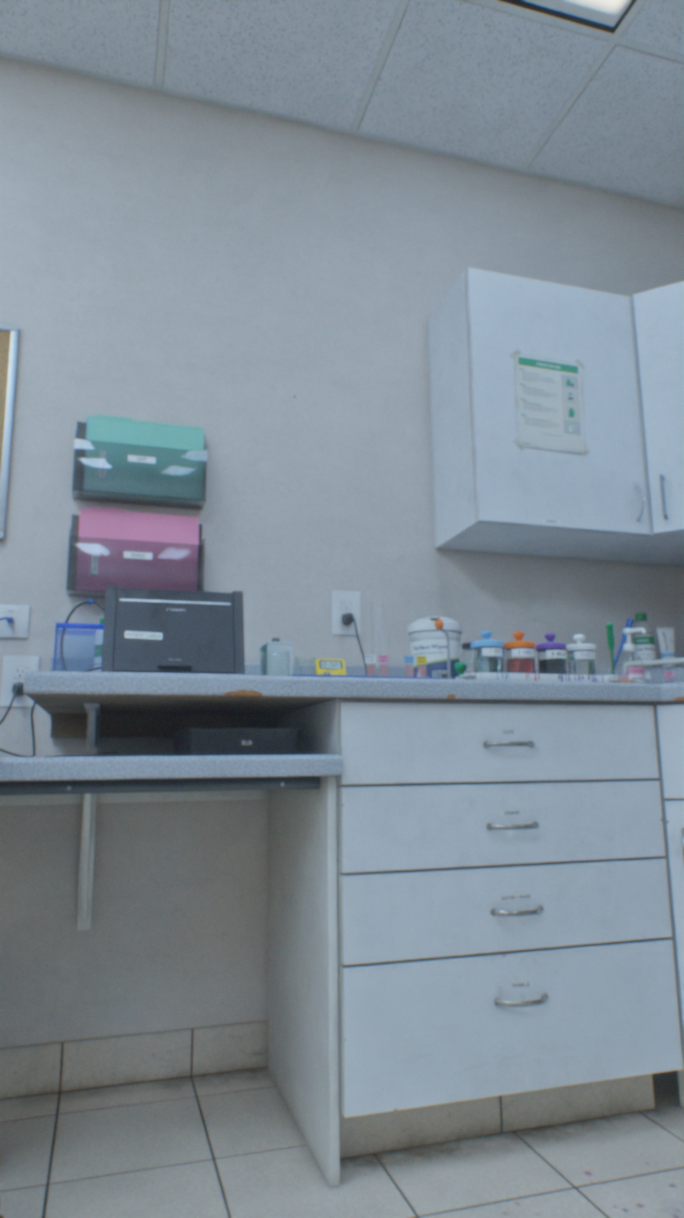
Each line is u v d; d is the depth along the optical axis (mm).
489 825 1595
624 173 2721
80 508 2053
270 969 1965
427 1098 1469
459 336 2255
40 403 2106
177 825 2011
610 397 2283
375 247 2495
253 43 2213
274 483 2254
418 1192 1390
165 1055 1900
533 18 2152
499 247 2635
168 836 2000
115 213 2265
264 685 1497
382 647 2258
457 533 2210
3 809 1904
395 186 2559
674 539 2288
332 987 1471
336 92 2378
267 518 2229
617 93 2392
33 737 1781
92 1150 1552
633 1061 1599
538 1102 1635
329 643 2215
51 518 2060
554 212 2730
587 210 2774
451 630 1979
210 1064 1924
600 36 2208
